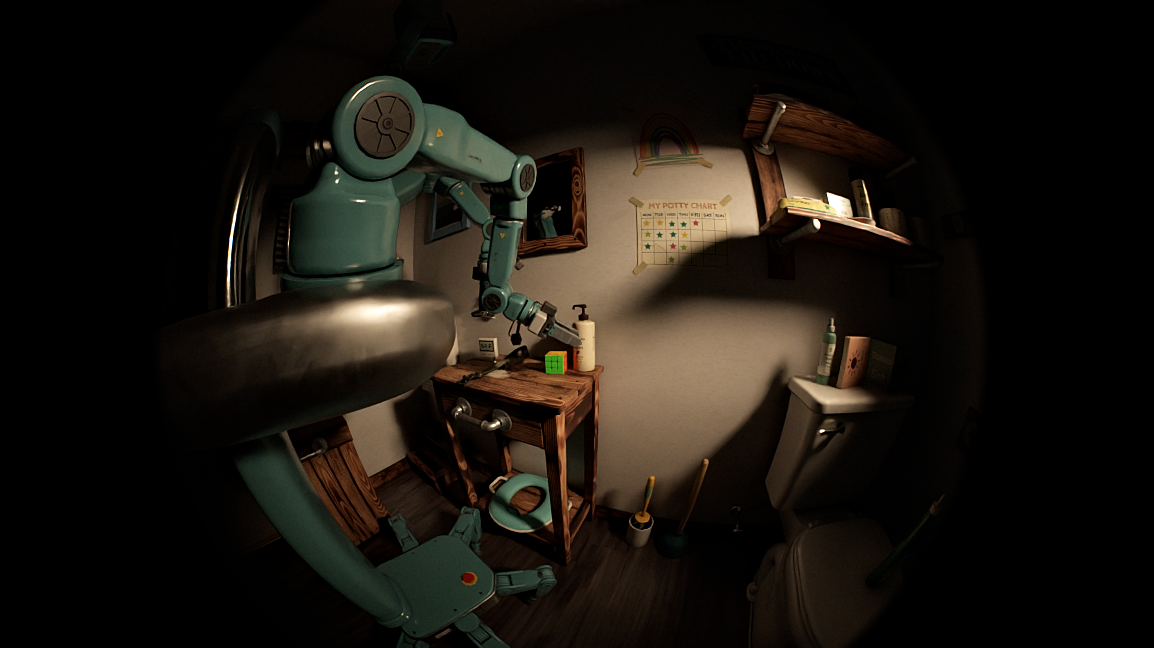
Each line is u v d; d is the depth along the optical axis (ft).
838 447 0.969
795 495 1.180
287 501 0.369
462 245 3.122
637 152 1.930
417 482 3.322
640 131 1.852
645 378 2.348
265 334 0.222
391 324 0.511
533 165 1.294
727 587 1.312
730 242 1.763
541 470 3.220
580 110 2.042
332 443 1.678
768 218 1.501
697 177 1.755
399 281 0.588
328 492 1.473
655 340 2.243
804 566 0.561
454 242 3.189
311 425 1.589
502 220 1.465
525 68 2.142
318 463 1.466
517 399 1.731
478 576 1.306
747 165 1.493
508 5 1.096
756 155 1.378
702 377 2.093
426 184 1.684
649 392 2.352
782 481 1.329
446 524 2.553
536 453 3.186
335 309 0.380
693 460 2.239
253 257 0.385
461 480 2.505
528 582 1.368
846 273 1.212
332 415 0.419
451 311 0.770
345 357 0.404
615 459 2.656
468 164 0.833
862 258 1.061
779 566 0.945
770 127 1.006
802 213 0.942
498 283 1.696
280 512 0.304
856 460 0.850
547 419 1.684
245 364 0.171
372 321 0.463
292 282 0.339
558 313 2.642
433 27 0.482
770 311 1.703
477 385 1.981
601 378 2.557
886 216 0.577
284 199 1.160
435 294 0.683
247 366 0.176
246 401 0.166
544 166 2.322
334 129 0.233
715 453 2.118
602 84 1.837
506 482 2.928
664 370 2.251
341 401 0.418
